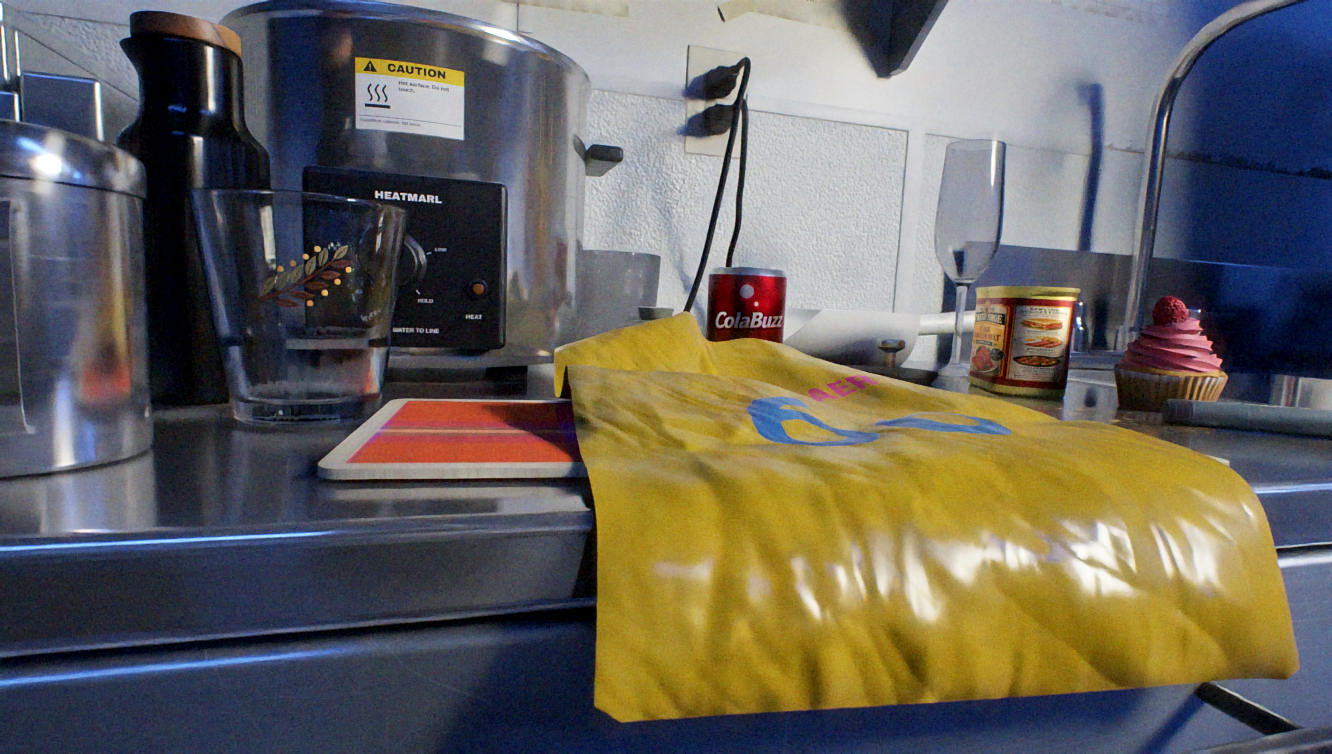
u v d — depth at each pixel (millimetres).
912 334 695
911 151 868
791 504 219
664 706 185
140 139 324
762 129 811
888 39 844
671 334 432
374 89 410
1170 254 1015
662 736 216
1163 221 1003
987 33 882
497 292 423
